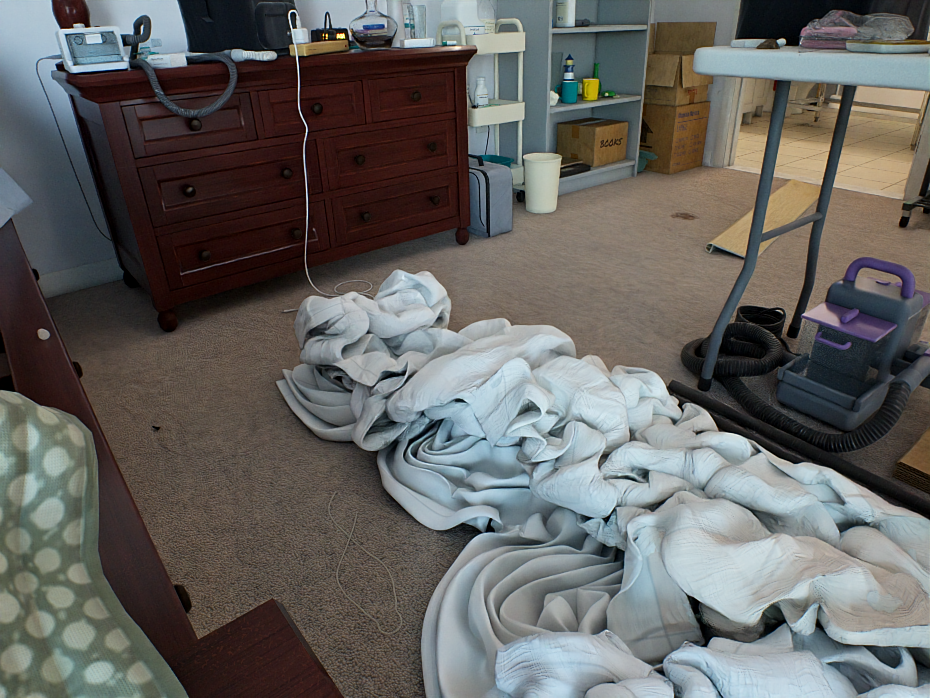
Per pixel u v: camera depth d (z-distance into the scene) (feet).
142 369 5.327
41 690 0.754
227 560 3.384
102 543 1.574
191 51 5.771
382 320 4.590
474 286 6.731
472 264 7.329
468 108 8.449
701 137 11.303
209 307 6.464
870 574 2.363
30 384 2.310
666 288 6.525
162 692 0.794
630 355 5.278
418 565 3.319
